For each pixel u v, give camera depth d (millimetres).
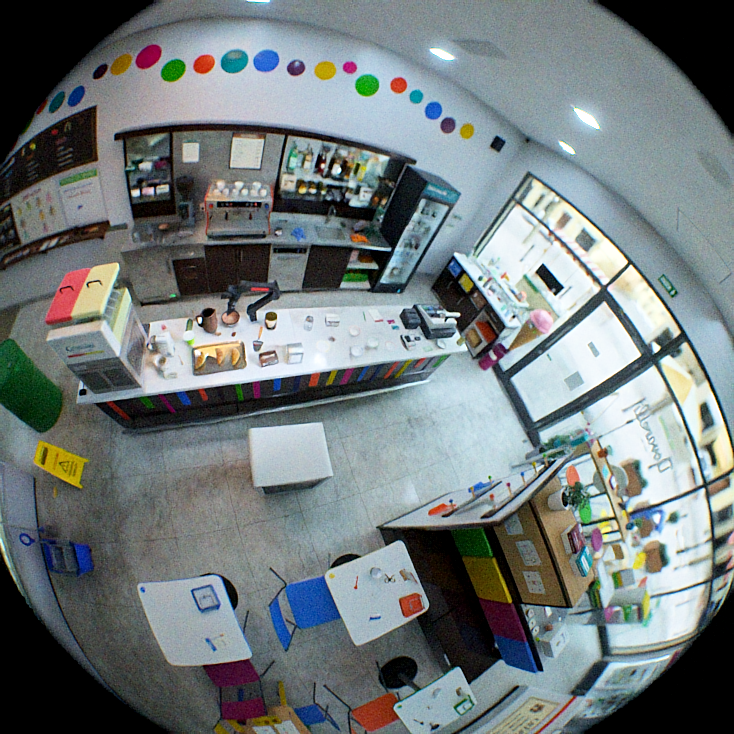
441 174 3042
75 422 1472
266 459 1443
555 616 1270
